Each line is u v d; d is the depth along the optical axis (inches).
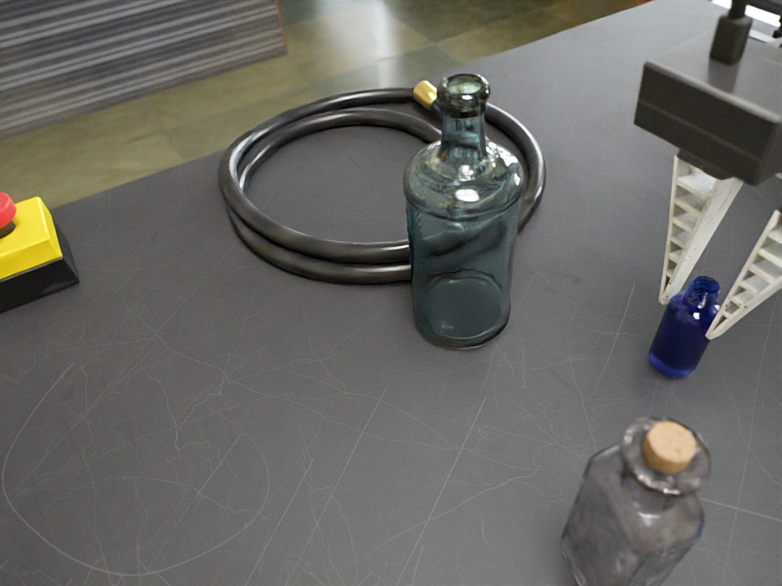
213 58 95.32
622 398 15.72
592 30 30.99
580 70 28.12
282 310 18.66
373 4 113.79
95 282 20.09
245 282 19.63
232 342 17.89
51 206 75.09
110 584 13.25
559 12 105.89
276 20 96.64
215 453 15.34
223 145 82.44
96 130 87.49
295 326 18.17
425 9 110.57
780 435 14.72
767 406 15.30
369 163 23.92
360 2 114.89
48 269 19.17
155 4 86.27
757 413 15.18
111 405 16.58
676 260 14.42
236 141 23.68
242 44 96.27
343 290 19.10
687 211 14.35
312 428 15.68
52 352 18.06
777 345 16.58
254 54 98.31
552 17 104.62
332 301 18.79
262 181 23.52
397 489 14.37
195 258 20.61
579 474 14.35
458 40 100.63
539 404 15.75
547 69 28.39
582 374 16.32
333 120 25.50
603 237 20.06
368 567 13.16
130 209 22.80
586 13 104.89
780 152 8.98
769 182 21.52
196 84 95.57
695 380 15.96
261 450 15.32
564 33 30.96
